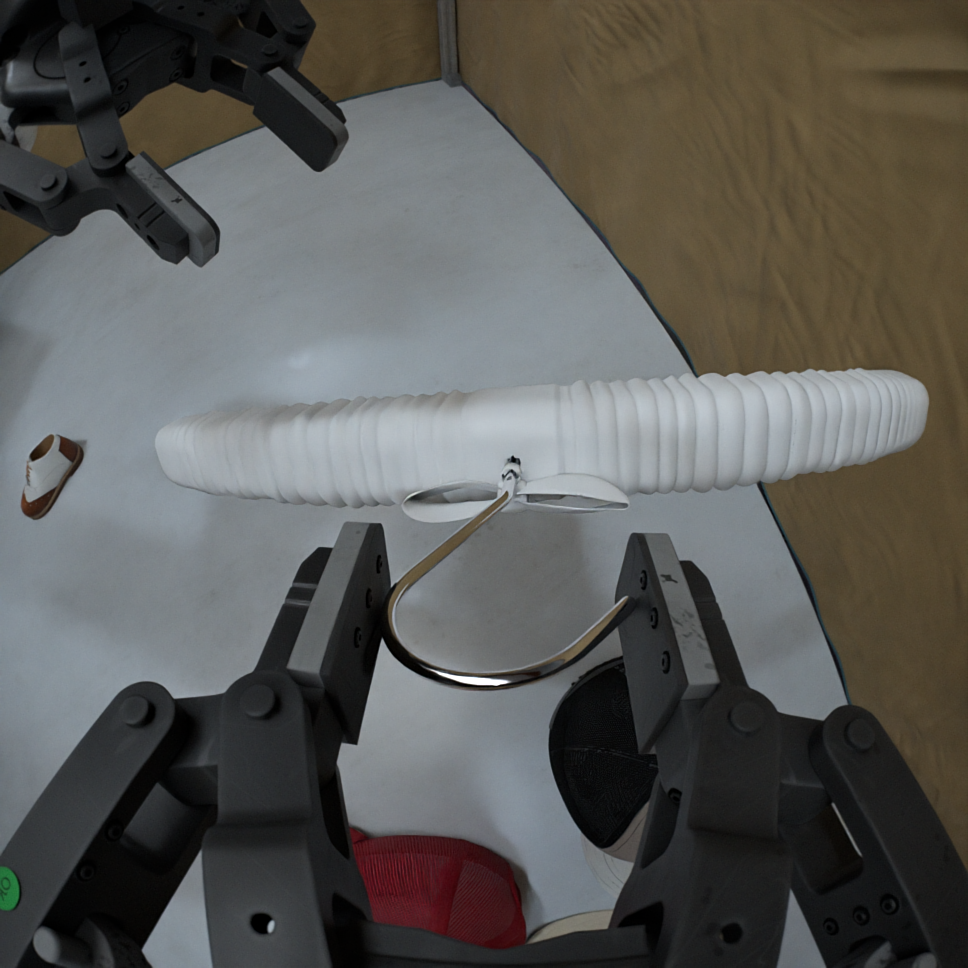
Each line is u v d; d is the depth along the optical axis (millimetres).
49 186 76
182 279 633
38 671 421
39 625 443
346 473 165
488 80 729
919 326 242
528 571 477
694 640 68
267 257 638
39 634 438
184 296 618
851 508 369
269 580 473
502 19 556
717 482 152
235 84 115
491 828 387
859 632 387
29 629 439
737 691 59
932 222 194
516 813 393
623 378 554
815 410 140
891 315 265
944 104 131
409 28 706
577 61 466
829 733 50
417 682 439
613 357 564
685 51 311
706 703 58
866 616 372
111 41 74
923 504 283
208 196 714
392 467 160
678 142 403
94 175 87
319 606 73
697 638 68
